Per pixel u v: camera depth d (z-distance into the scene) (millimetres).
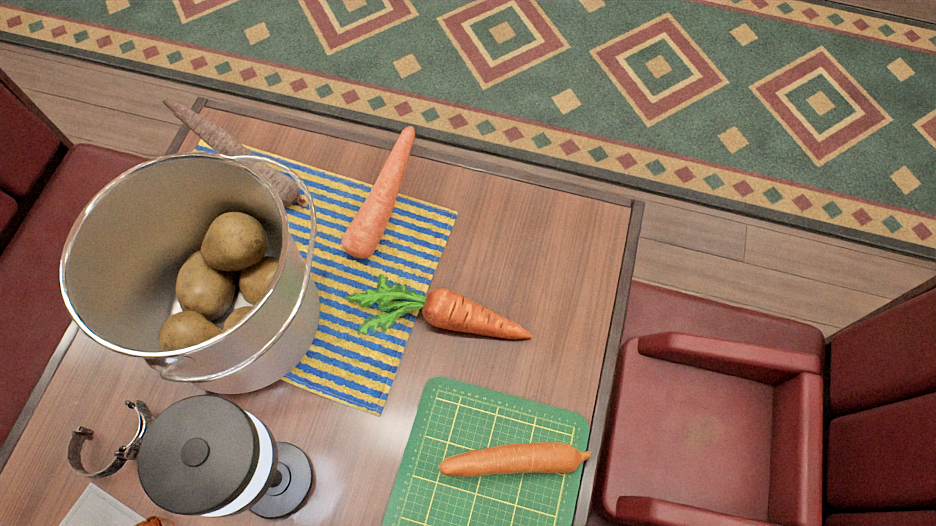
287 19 2075
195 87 1957
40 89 1950
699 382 1027
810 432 896
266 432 585
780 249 1739
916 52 2049
